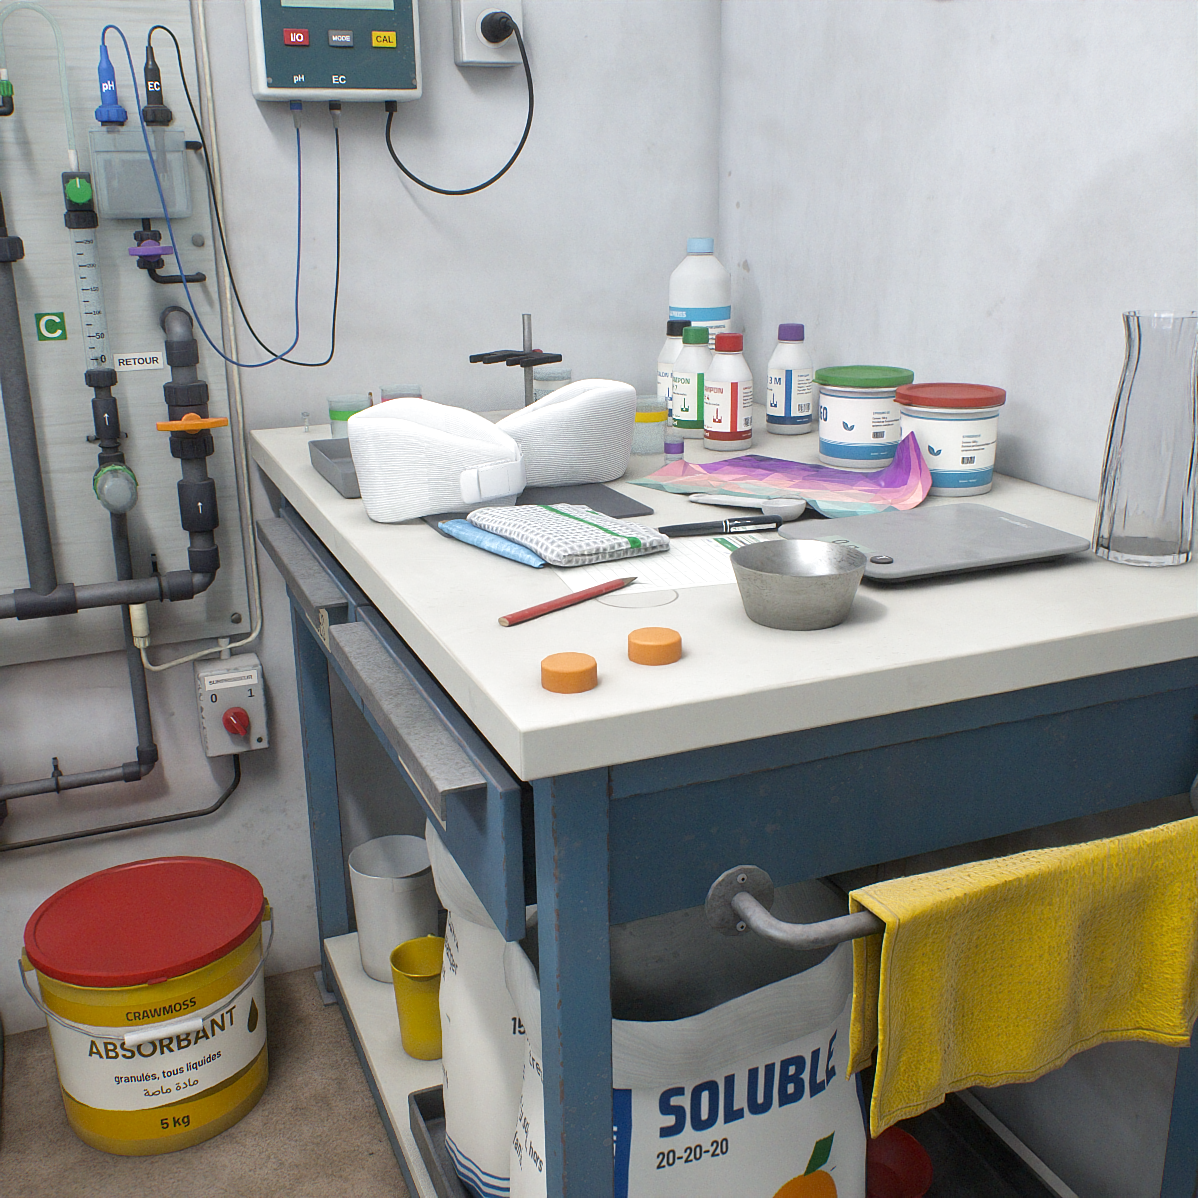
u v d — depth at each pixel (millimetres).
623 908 951
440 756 967
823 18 1672
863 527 1169
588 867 875
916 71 1512
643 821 937
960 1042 914
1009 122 1380
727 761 895
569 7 1828
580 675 845
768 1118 1109
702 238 1846
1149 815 1318
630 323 1986
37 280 1658
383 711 1061
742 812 968
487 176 1847
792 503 1285
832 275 1726
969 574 1088
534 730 798
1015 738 1050
